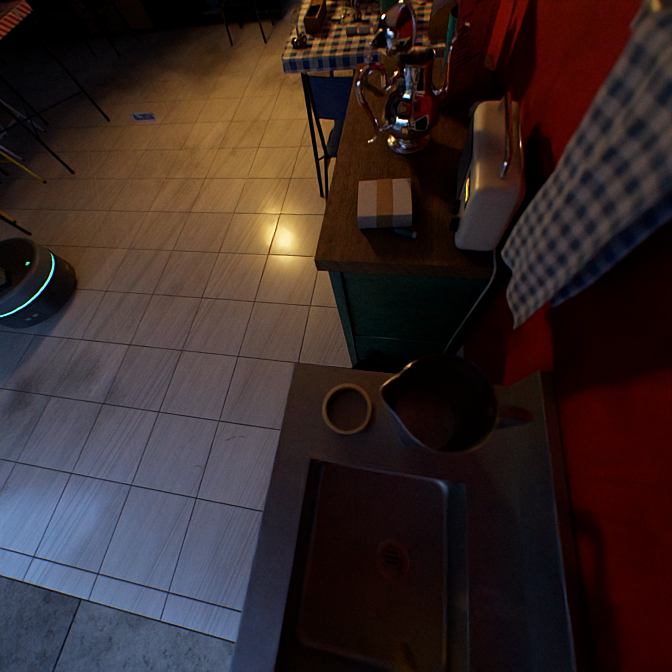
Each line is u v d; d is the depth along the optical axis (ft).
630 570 0.856
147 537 4.051
